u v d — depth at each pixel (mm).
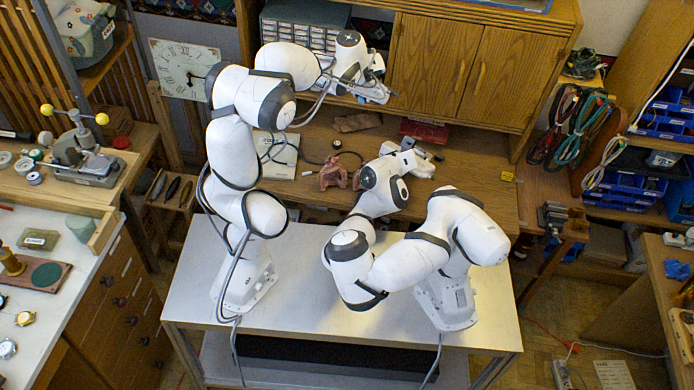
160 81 1664
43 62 1408
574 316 2293
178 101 2399
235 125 1067
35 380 1130
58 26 1432
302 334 1452
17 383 1087
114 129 1895
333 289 1536
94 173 1353
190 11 2003
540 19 1471
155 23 2076
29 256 1272
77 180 1365
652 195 1915
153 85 1744
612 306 1985
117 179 1396
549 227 1724
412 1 1496
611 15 1729
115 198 1370
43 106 1225
